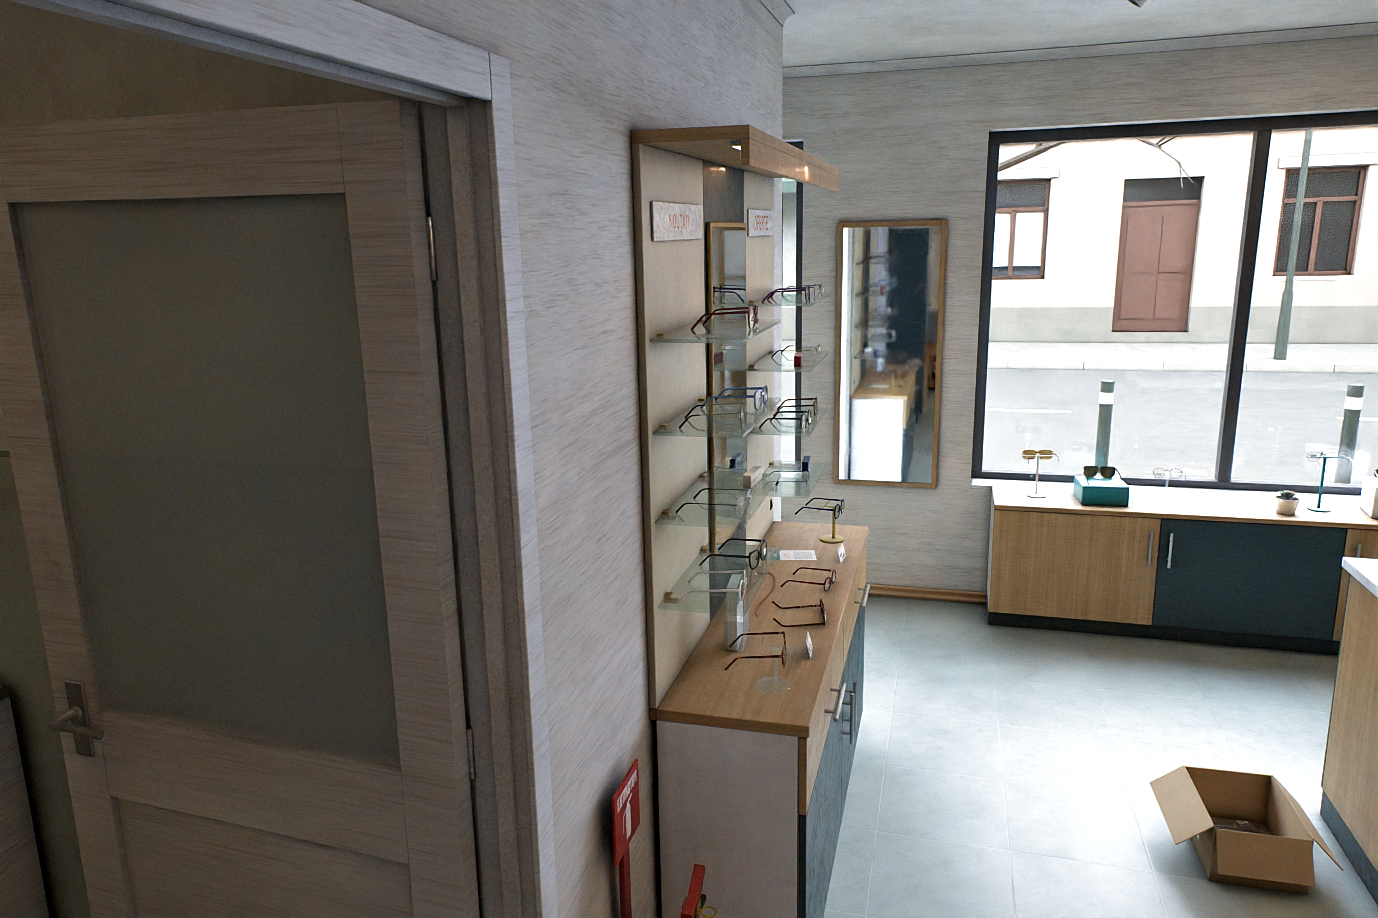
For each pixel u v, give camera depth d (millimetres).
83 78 1704
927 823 3137
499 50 1373
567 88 1612
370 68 1068
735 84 2794
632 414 2009
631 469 2018
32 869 2136
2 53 1735
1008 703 3908
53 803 2131
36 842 2172
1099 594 4446
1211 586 4312
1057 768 3441
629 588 2037
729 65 2713
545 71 1525
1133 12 3610
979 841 3043
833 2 3306
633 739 2108
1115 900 2776
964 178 4521
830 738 2599
